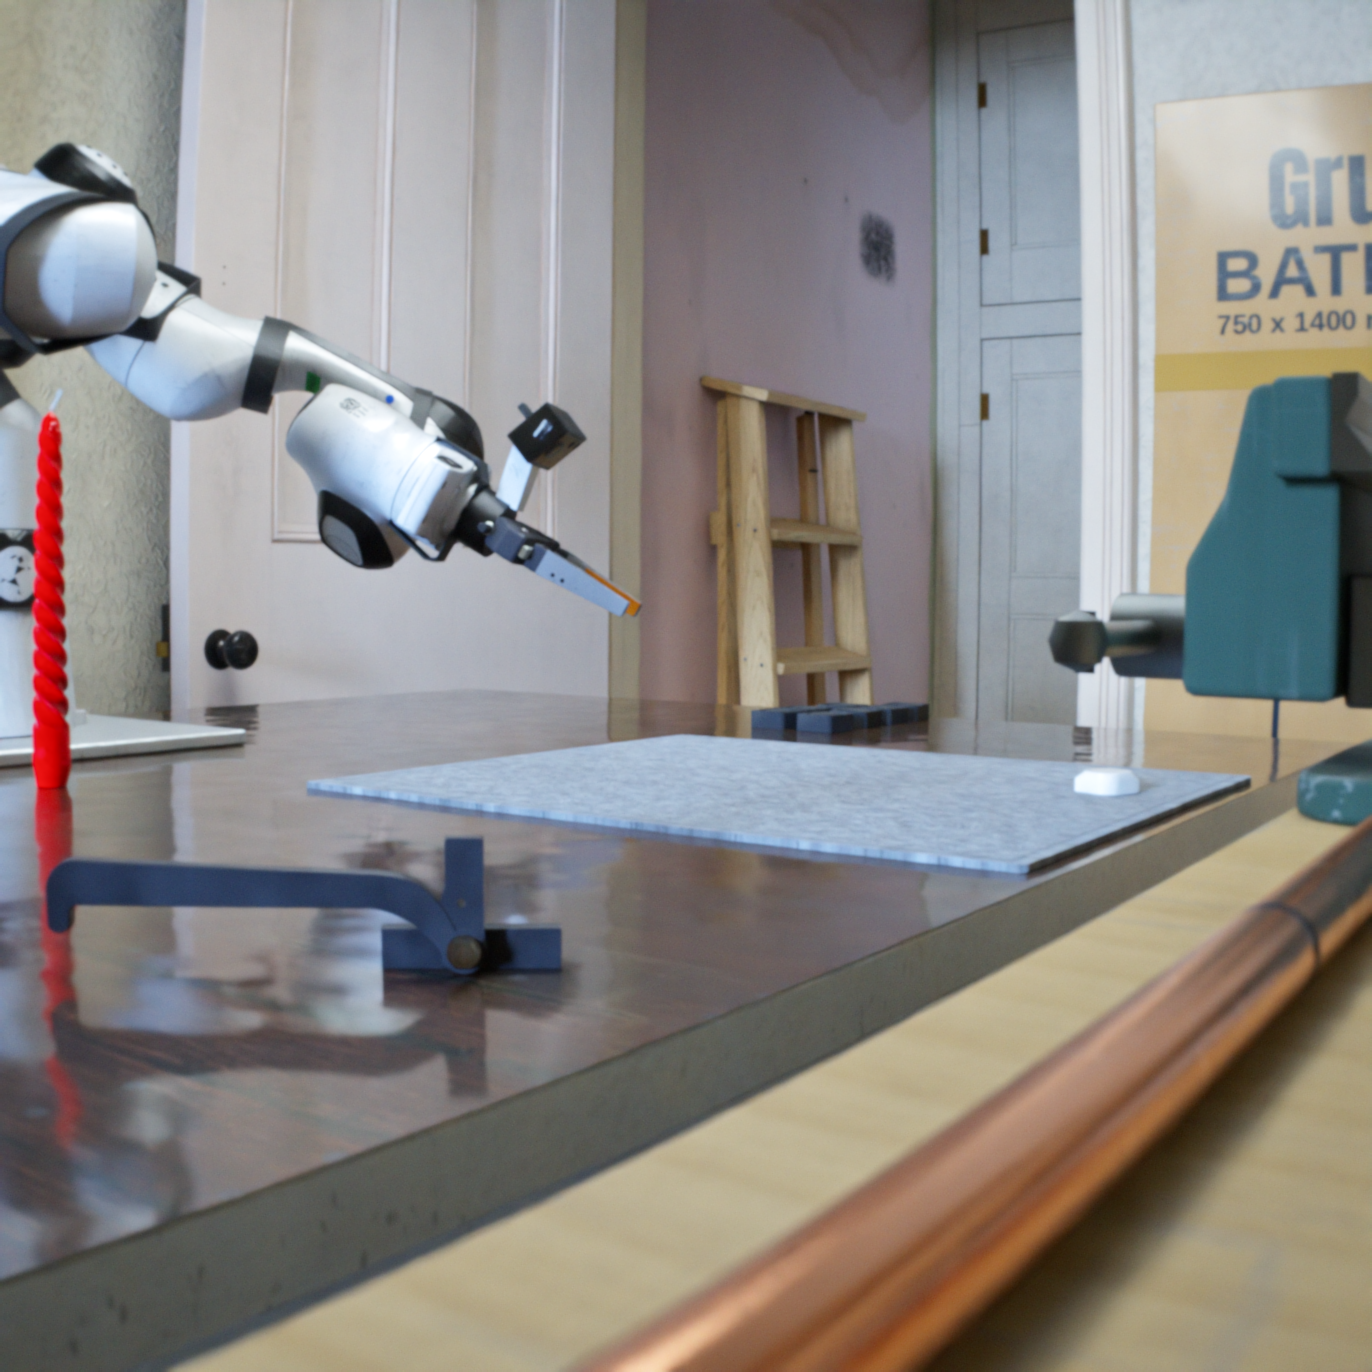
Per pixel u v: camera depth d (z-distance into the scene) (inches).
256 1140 12.04
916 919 20.82
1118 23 72.83
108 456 71.67
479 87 82.88
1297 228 67.17
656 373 108.51
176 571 69.68
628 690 98.85
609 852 26.01
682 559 112.37
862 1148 6.67
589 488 91.85
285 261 72.81
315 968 17.74
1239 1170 6.27
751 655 111.92
